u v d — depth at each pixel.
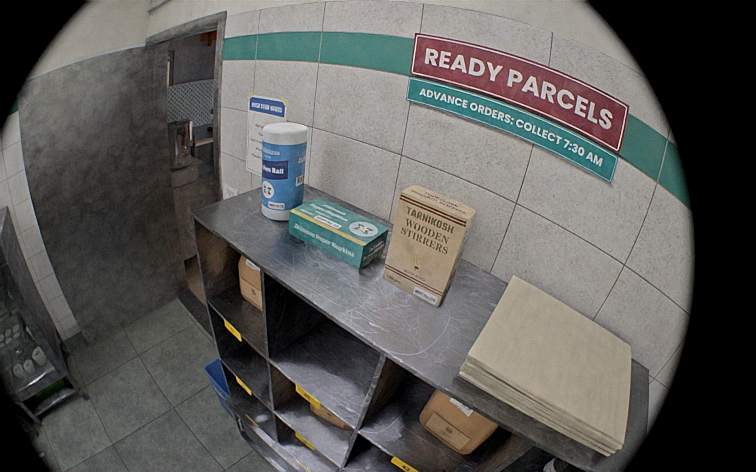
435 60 0.601
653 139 0.338
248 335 0.890
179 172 2.419
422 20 0.573
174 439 1.605
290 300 0.792
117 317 2.159
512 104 0.542
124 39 1.343
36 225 1.410
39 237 1.458
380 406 0.720
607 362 0.431
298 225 0.736
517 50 0.475
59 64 1.056
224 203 0.866
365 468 0.862
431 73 0.622
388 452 0.643
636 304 0.473
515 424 0.397
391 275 0.646
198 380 2.013
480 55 0.530
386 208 0.869
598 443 0.317
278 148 0.704
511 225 0.654
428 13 0.555
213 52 4.380
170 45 3.721
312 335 0.920
